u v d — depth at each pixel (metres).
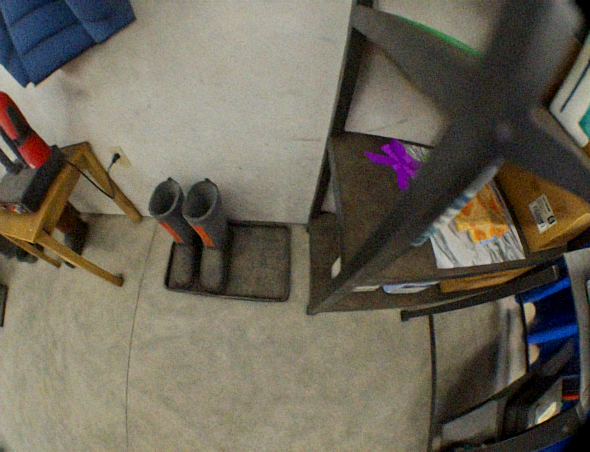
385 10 0.278
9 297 0.661
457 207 0.265
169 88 0.463
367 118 0.538
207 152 0.676
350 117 0.543
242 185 0.825
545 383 0.164
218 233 0.779
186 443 0.512
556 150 0.071
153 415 0.559
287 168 0.737
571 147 0.067
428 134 0.547
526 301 0.646
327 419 0.604
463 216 0.401
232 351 0.750
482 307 0.800
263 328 0.805
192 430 0.551
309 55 0.400
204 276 0.825
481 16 0.202
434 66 0.118
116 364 0.653
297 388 0.679
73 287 0.807
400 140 0.561
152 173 0.761
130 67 0.386
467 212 0.405
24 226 0.378
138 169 0.737
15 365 0.438
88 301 0.784
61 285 0.799
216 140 0.633
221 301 0.855
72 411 0.449
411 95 0.450
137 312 0.796
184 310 0.824
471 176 0.118
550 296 0.551
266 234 1.015
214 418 0.593
